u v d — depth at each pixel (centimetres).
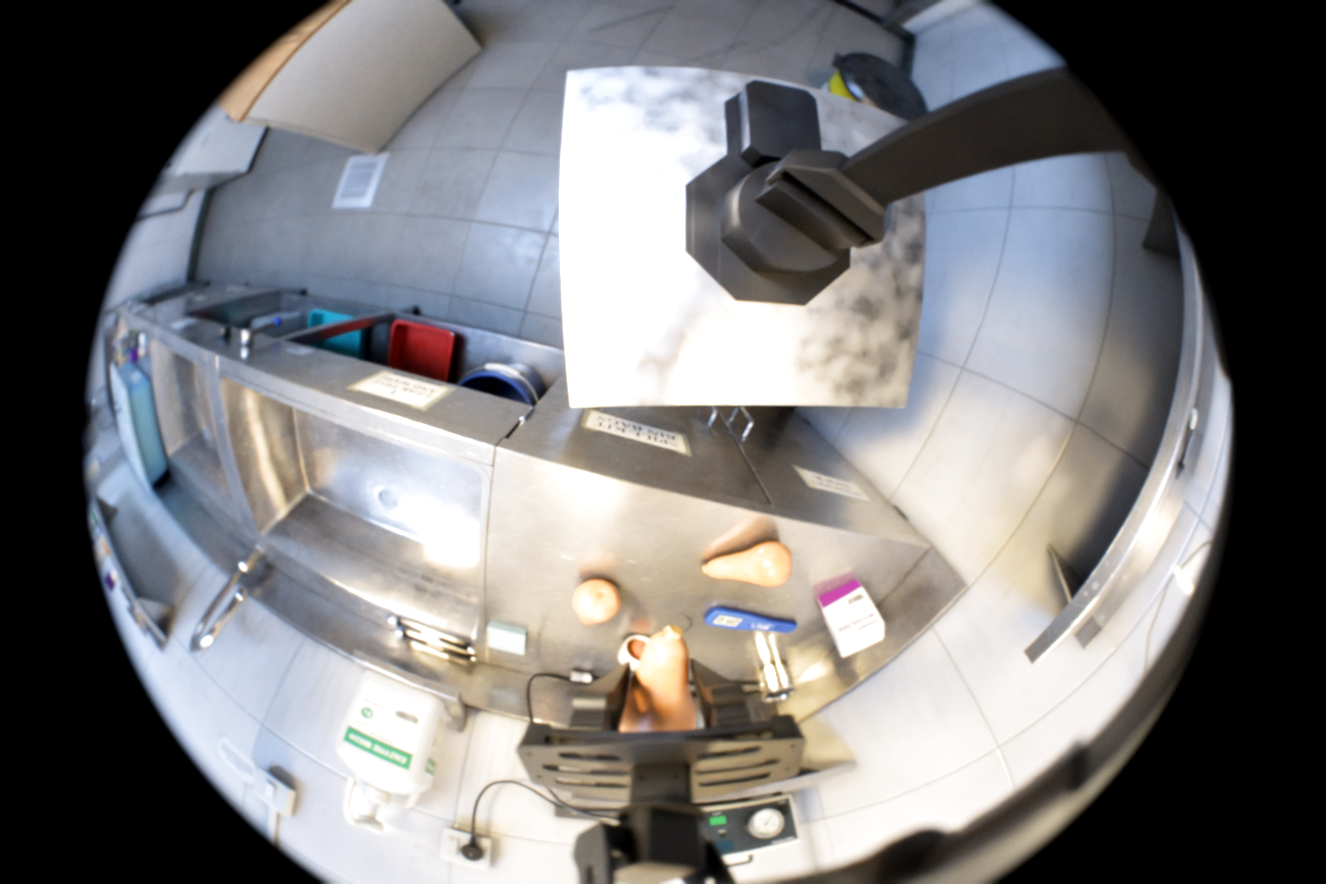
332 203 78.6
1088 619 17.1
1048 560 28.7
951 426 56.4
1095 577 11.6
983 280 49.4
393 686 39.3
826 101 25.6
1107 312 20.3
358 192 79.6
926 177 12.4
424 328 89.6
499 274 105.3
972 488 48.2
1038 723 15.5
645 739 12.7
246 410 39.1
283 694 28.2
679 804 9.0
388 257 96.2
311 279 92.7
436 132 74.4
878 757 38.7
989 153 7.3
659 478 46.3
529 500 42.8
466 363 102.6
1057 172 20.0
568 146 29.2
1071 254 25.3
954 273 58.0
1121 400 19.4
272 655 33.7
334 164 68.8
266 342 39.4
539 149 85.1
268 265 82.4
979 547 43.0
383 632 57.0
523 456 40.0
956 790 19.2
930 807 20.4
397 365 97.2
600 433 53.0
